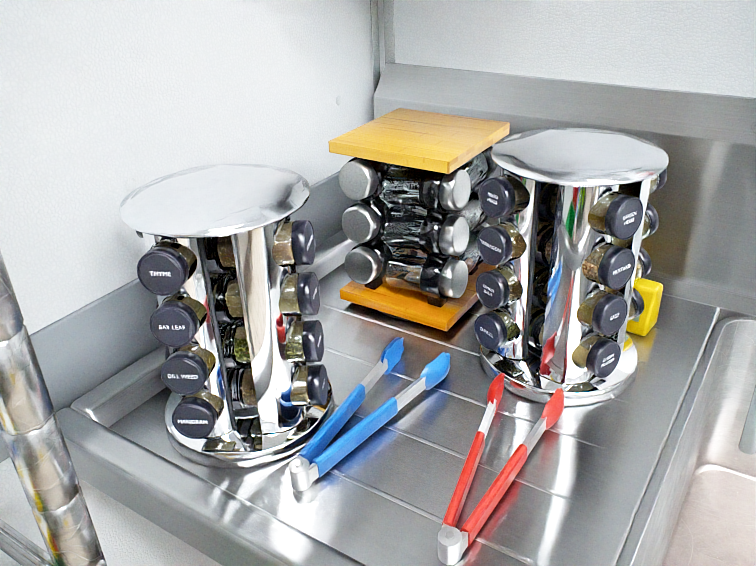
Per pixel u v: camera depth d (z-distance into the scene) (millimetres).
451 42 1067
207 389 689
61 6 673
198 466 709
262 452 700
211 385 689
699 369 819
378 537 621
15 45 645
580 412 759
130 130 774
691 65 897
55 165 707
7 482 748
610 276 679
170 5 779
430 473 688
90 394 772
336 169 1124
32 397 320
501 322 784
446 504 652
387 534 624
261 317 653
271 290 643
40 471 336
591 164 675
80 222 748
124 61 746
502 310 796
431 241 849
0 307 296
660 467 684
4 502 751
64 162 715
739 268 920
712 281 947
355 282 981
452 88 1062
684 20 879
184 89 824
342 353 872
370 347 884
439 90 1071
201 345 665
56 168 709
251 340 664
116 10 724
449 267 872
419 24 1084
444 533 591
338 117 1095
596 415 754
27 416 322
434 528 628
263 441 712
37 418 325
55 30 674
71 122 711
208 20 829
